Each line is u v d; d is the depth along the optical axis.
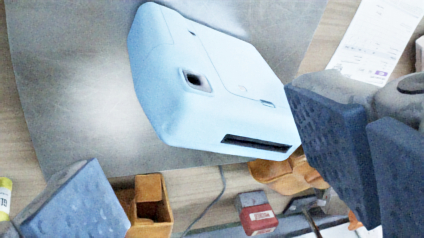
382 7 0.354
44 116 0.285
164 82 0.166
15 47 0.227
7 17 0.206
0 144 0.347
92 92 0.281
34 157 0.380
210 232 0.690
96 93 0.283
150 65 0.178
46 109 0.280
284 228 0.732
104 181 0.082
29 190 0.423
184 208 0.583
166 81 0.165
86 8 0.225
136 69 0.200
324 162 0.062
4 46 0.265
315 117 0.056
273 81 0.233
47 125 0.294
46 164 0.331
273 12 0.273
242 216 0.573
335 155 0.052
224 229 0.702
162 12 0.219
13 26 0.213
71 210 0.065
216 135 0.178
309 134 0.068
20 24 0.215
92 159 0.080
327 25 0.358
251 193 0.602
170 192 0.528
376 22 0.371
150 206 0.521
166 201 0.441
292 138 0.202
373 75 0.447
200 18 0.258
